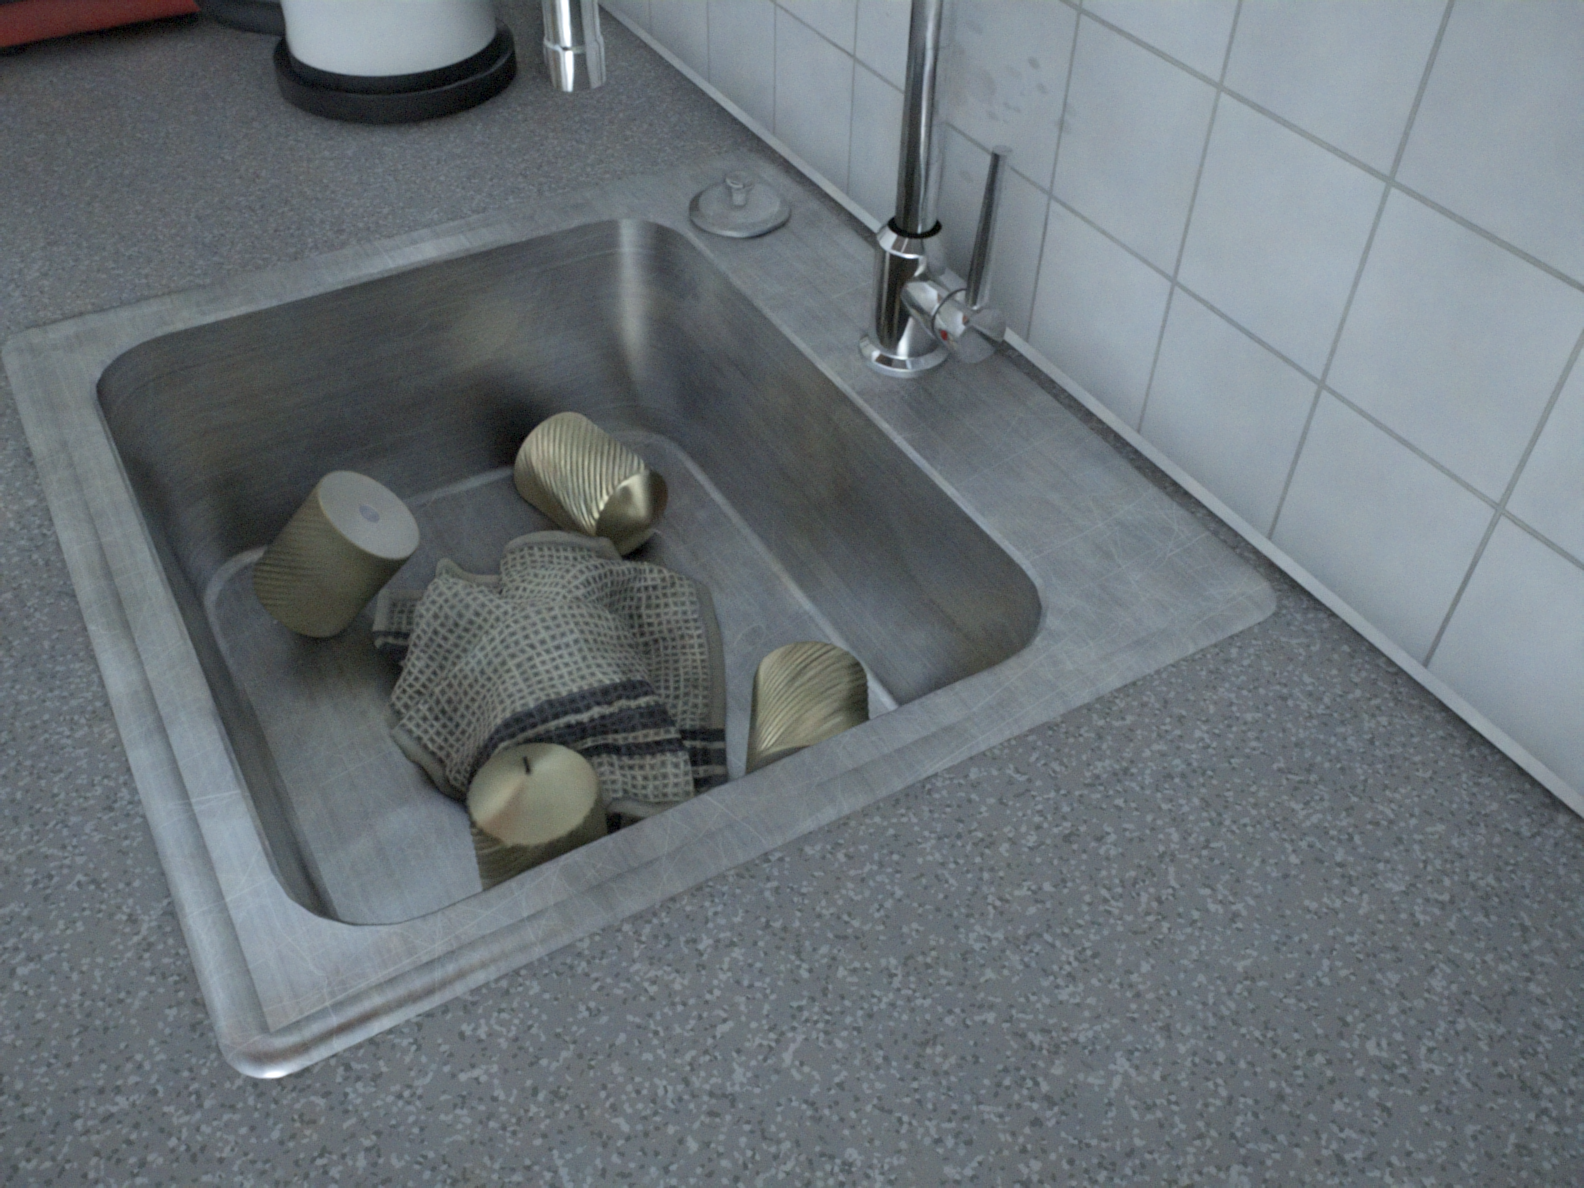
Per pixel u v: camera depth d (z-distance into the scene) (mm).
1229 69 625
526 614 790
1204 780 605
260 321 861
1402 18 542
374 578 850
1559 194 511
